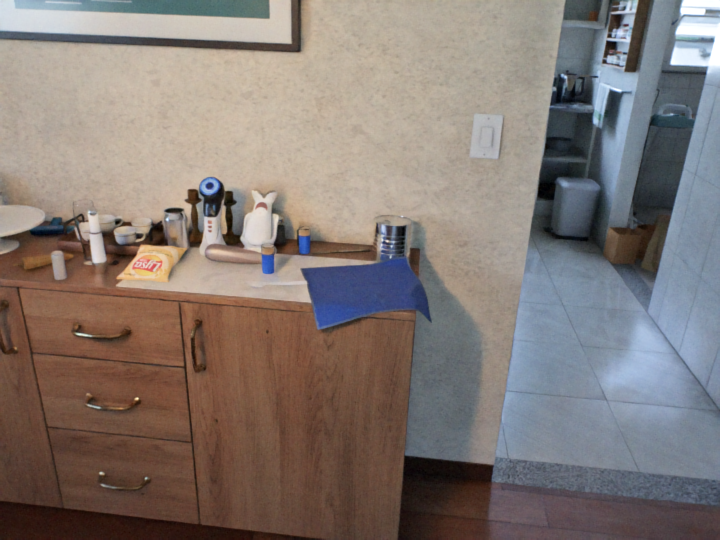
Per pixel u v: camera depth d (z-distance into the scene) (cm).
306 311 133.8
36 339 145.1
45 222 177.9
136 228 164.4
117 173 171.3
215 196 152.8
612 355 278.7
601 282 359.8
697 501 193.1
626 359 275.8
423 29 147.5
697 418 235.3
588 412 236.3
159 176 170.2
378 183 163.8
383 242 154.6
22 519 176.0
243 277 145.2
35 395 151.9
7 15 156.0
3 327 144.8
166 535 172.6
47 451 158.8
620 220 400.9
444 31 147.1
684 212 287.3
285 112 159.2
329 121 158.8
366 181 163.9
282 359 139.3
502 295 172.3
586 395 247.2
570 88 446.2
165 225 154.9
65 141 169.3
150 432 152.3
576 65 486.7
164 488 159.2
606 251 397.8
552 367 266.7
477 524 180.8
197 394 146.0
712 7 470.1
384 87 153.8
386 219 158.4
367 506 153.6
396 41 149.3
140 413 150.3
